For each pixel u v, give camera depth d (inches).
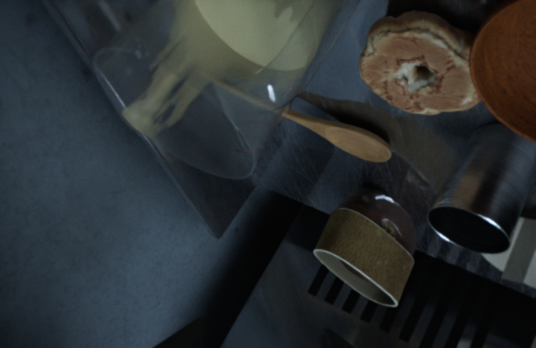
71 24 16.28
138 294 27.15
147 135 15.26
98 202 22.37
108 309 25.46
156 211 26.02
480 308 27.52
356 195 22.45
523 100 12.34
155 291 28.39
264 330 29.50
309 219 32.52
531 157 15.14
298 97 20.18
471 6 12.76
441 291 28.43
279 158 25.65
